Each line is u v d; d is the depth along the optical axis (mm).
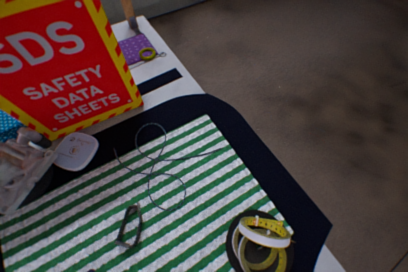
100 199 413
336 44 1860
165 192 421
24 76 336
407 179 1205
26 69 329
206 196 417
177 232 382
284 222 391
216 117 522
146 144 478
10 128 468
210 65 1710
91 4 300
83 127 500
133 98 504
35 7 271
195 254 363
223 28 1980
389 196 1154
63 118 447
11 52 299
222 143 479
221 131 501
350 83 1609
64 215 397
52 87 376
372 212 1110
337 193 1164
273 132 1375
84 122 488
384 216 1099
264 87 1584
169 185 428
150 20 2051
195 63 1722
